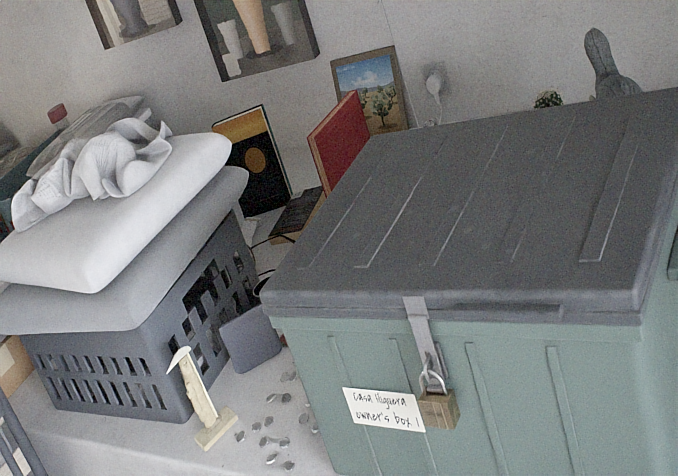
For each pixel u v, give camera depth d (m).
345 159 1.884
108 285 1.479
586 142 1.060
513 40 1.891
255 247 2.027
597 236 0.890
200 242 1.599
